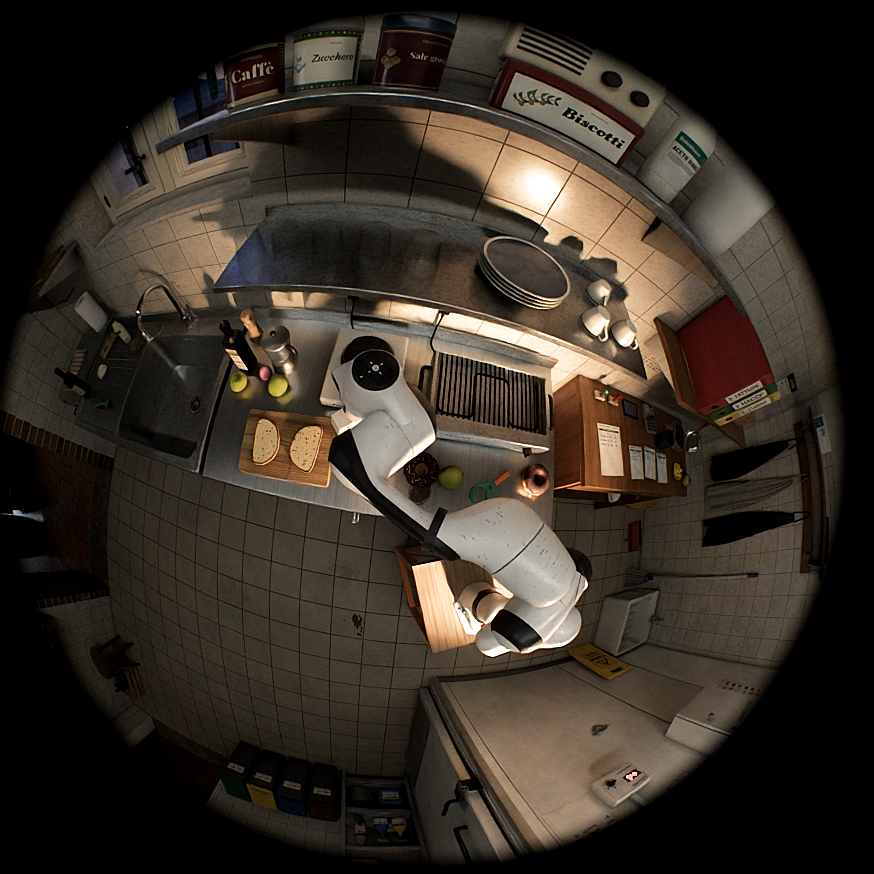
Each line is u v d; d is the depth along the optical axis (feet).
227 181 1.338
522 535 1.169
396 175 1.352
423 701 4.051
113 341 2.414
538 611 1.230
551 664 4.980
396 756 3.779
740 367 1.206
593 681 3.607
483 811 0.901
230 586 4.527
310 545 5.155
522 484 3.046
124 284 1.745
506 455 3.096
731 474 3.522
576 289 1.863
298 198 1.487
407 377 3.122
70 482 3.466
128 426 2.481
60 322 1.468
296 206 1.536
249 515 5.045
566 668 4.591
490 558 1.196
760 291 0.838
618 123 0.334
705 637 2.725
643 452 3.469
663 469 3.499
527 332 1.659
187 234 1.496
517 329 1.652
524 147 0.963
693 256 0.852
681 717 1.011
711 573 3.456
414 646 4.930
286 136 0.828
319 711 3.989
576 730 2.108
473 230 1.778
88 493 3.734
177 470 4.861
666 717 1.381
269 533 5.044
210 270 2.099
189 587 4.225
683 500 5.192
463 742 2.375
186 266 1.921
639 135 0.333
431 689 4.439
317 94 0.329
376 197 1.558
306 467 2.601
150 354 2.737
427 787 2.102
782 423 2.001
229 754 2.539
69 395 1.940
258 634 4.351
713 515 3.964
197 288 2.329
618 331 1.709
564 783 1.003
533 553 1.133
